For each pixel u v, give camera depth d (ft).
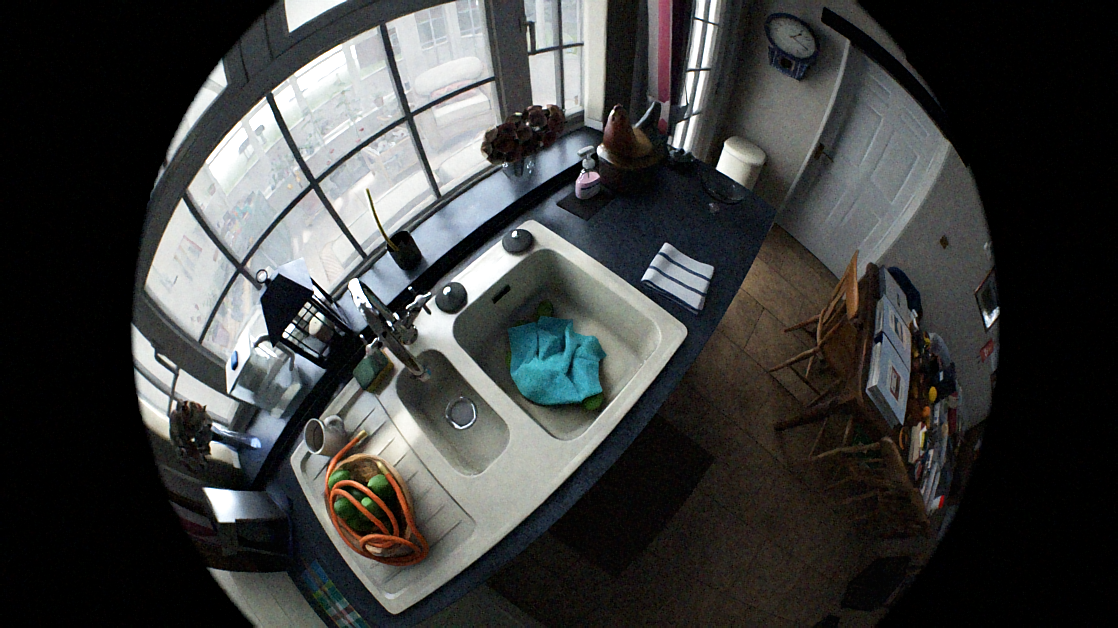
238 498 0.826
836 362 3.367
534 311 2.833
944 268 1.797
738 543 3.456
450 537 1.460
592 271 2.273
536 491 1.594
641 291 2.214
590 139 3.013
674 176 2.881
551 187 2.760
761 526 3.532
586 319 2.762
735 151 4.723
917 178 1.790
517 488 1.602
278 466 1.507
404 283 2.158
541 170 2.724
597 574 3.464
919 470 1.246
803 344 5.076
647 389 1.886
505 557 1.404
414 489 1.600
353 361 2.004
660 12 1.367
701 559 3.421
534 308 2.841
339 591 1.036
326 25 0.483
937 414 1.465
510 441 1.737
